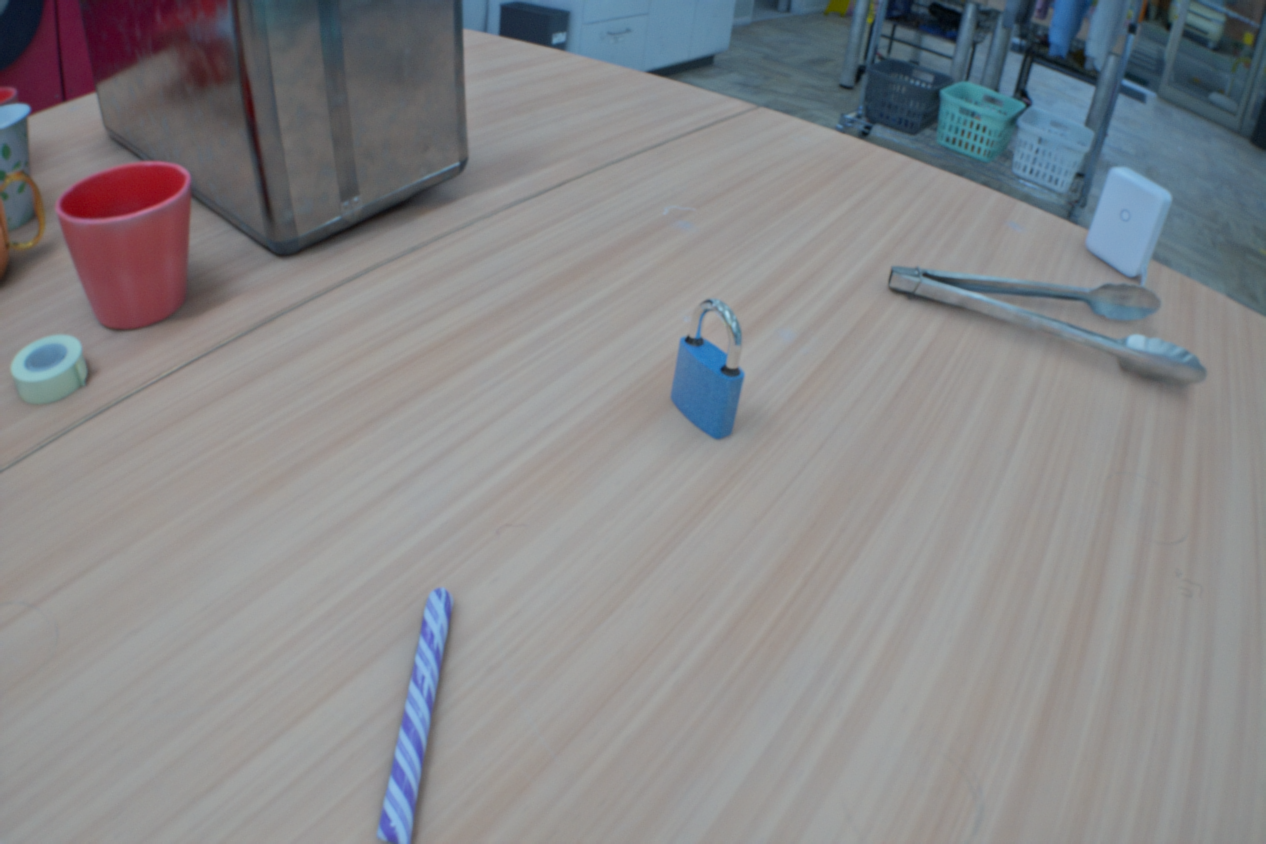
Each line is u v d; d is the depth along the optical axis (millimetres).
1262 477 572
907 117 3155
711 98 1128
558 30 3210
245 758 320
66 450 448
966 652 414
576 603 417
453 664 378
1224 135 6152
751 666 397
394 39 622
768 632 415
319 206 648
